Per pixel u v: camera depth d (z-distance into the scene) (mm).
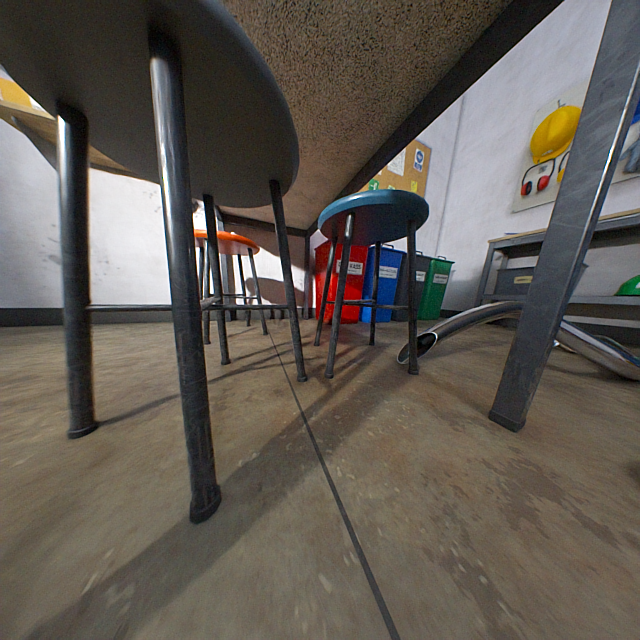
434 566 128
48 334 688
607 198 971
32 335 666
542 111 1158
